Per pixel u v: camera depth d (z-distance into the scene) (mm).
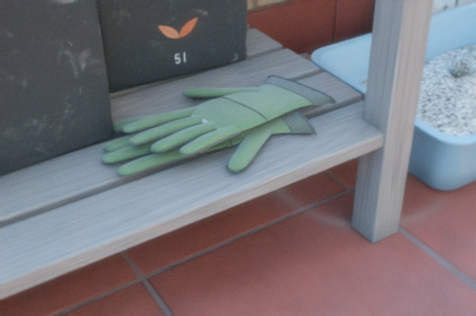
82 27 706
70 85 728
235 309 800
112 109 850
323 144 782
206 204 695
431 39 1240
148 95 879
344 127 812
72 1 687
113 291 827
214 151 787
